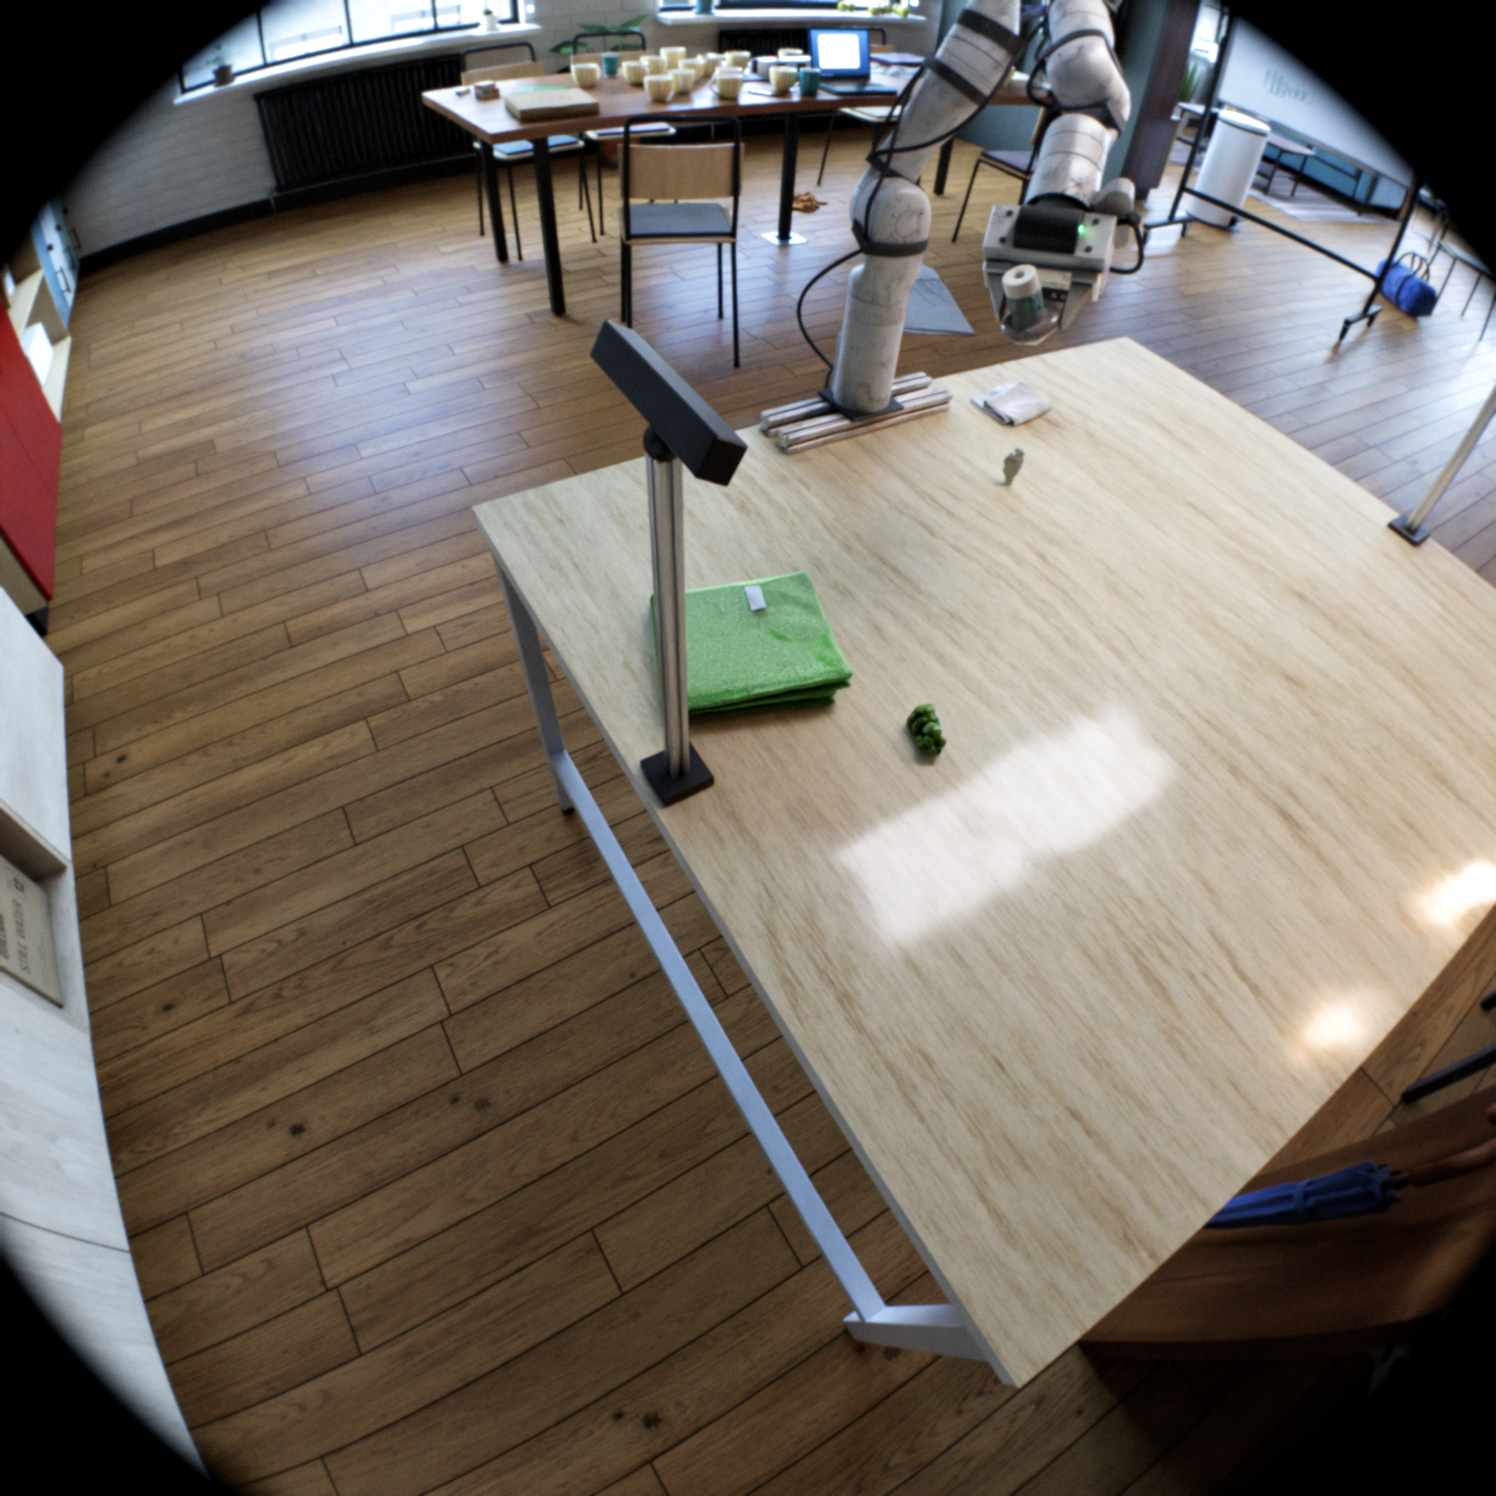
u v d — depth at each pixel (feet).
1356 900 2.509
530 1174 4.120
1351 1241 2.494
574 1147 4.219
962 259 12.363
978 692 3.002
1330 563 3.671
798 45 15.663
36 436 6.950
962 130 17.618
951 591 3.352
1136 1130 2.049
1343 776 2.839
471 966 4.817
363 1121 4.222
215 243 12.284
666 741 2.534
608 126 8.541
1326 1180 2.692
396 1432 3.327
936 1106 2.078
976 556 3.507
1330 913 2.476
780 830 2.584
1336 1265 2.415
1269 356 11.041
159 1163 3.971
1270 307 12.407
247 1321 3.551
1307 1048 2.193
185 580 6.850
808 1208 3.468
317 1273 3.733
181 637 6.409
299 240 12.187
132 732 5.772
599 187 11.717
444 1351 3.573
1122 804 2.712
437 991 4.708
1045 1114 2.072
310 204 13.329
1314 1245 2.715
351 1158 4.098
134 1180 3.898
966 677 3.047
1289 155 18.995
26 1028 3.454
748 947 2.332
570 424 8.595
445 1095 4.344
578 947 4.928
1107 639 3.221
